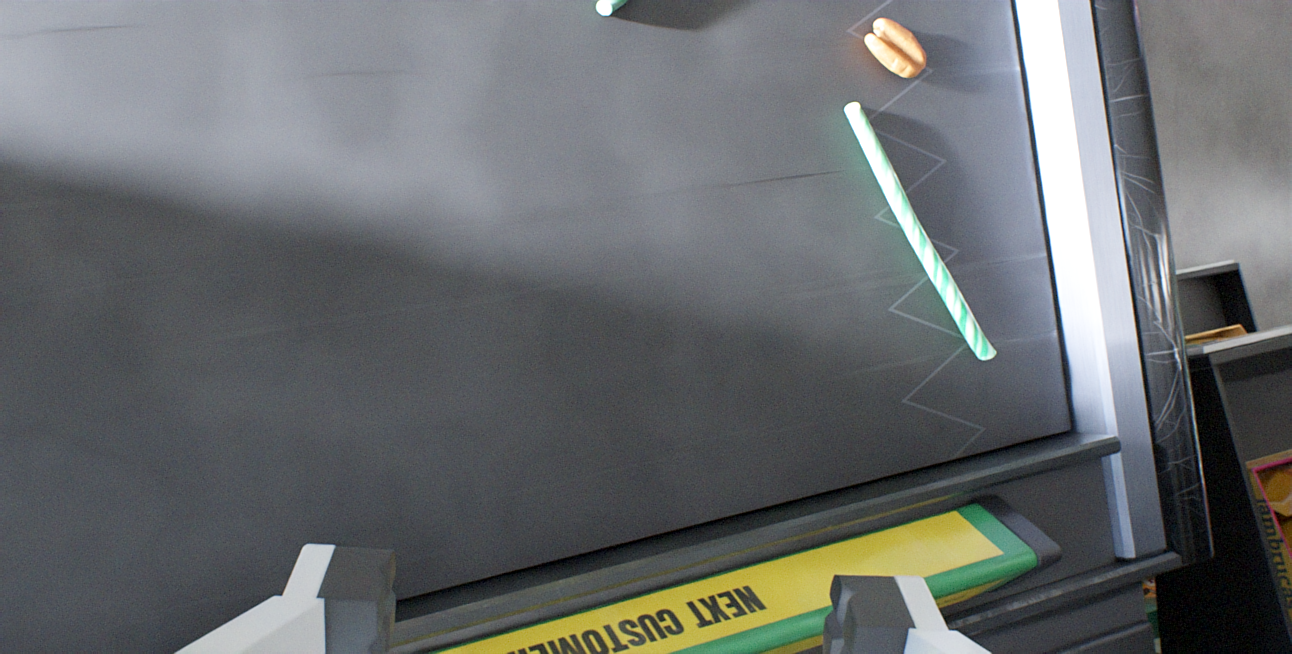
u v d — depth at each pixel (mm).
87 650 378
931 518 483
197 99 394
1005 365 523
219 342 395
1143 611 551
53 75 378
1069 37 517
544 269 441
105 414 381
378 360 416
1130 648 537
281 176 404
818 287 487
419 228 423
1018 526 480
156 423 387
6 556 370
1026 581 511
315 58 410
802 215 484
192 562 391
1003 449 525
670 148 462
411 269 421
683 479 461
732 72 473
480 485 429
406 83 422
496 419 432
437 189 425
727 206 471
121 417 383
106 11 384
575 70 447
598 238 449
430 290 424
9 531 370
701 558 435
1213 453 617
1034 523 513
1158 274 527
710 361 467
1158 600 668
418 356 422
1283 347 629
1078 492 523
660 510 457
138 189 387
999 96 525
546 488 439
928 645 176
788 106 483
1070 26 517
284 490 403
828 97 490
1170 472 531
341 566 184
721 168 470
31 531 372
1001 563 460
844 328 491
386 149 419
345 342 412
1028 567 466
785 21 483
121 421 383
